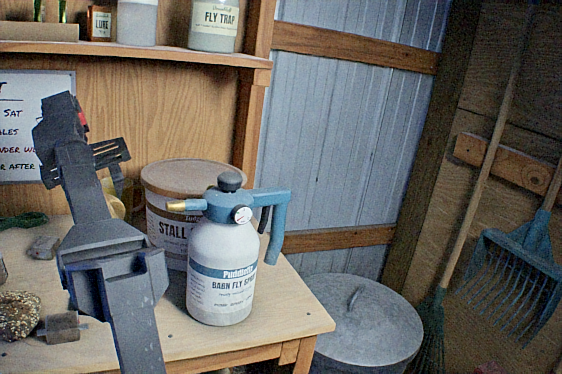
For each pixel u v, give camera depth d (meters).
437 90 1.416
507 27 1.119
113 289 0.343
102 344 0.580
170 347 0.600
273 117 1.281
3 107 0.790
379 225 1.657
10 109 0.799
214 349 0.620
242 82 0.979
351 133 1.429
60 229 0.881
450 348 1.394
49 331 0.546
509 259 1.103
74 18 0.783
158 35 0.870
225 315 0.650
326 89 1.334
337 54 1.231
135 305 0.355
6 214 0.892
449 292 1.401
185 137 0.999
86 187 0.457
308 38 1.171
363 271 1.772
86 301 0.346
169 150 0.997
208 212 0.602
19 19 0.737
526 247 1.017
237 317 0.666
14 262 0.731
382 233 1.658
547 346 1.035
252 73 0.802
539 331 1.062
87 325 0.590
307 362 0.762
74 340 0.571
